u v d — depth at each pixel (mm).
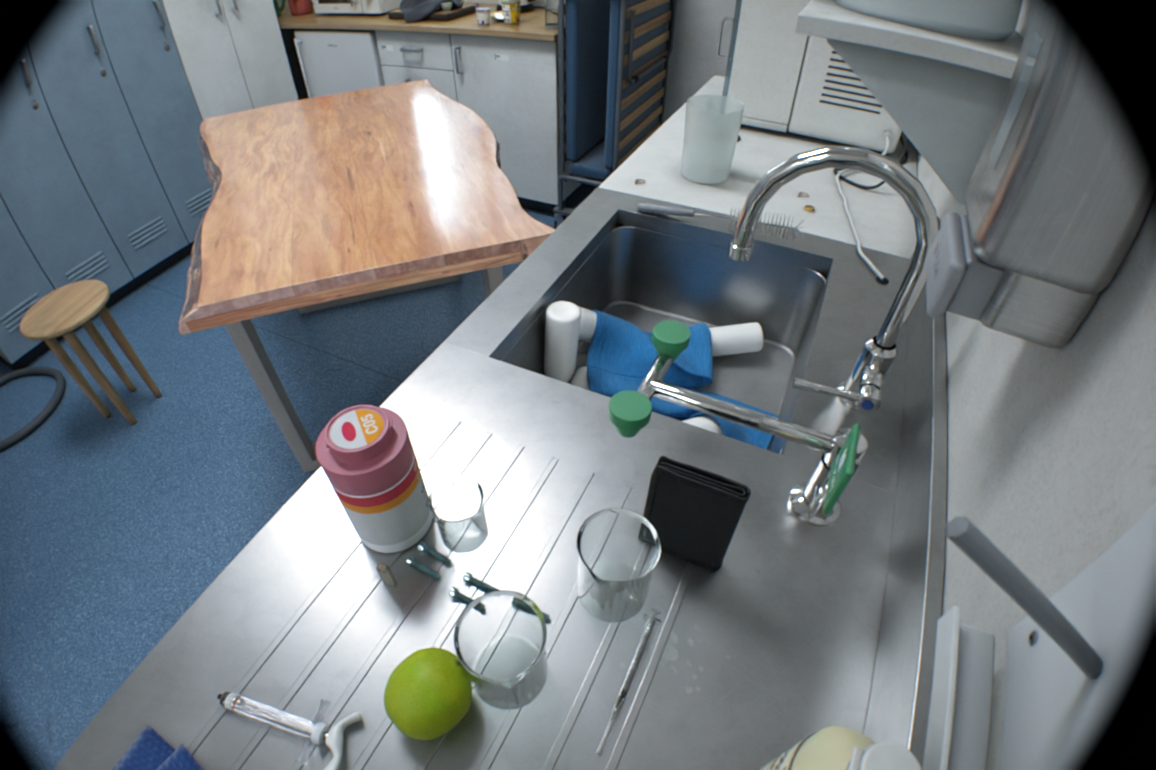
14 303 1939
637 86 2277
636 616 508
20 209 1845
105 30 1871
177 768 406
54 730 1134
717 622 503
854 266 915
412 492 516
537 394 712
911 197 509
